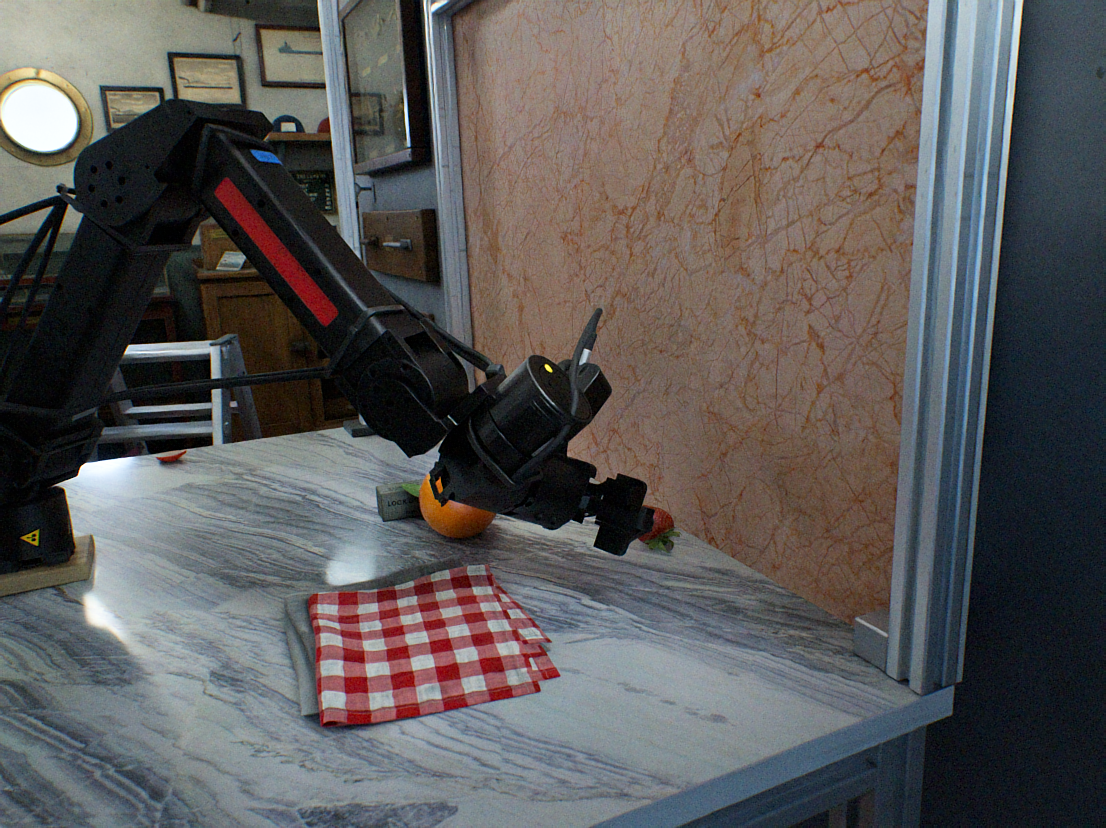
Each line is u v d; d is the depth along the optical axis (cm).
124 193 58.1
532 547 76.6
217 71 412.9
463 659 56.1
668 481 80.7
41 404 66.9
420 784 45.4
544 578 70.1
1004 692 67.0
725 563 71.7
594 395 64.0
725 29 64.0
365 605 63.5
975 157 44.3
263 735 50.2
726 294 68.5
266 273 58.4
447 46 115.8
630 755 47.1
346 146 110.7
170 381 433.2
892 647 53.2
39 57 382.3
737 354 68.2
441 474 60.6
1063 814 63.7
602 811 42.8
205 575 73.2
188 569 74.6
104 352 66.8
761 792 48.4
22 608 68.2
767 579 68.4
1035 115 58.2
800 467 63.2
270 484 97.7
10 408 66.4
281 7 420.5
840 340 57.7
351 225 113.4
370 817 43.0
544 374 56.6
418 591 65.4
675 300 75.3
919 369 48.4
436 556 75.4
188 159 57.9
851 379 57.2
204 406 279.2
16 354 401.6
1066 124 56.4
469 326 125.4
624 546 63.6
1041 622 63.2
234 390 274.2
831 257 57.4
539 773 45.9
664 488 81.5
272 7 418.8
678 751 47.3
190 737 50.3
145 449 291.0
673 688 53.5
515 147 102.2
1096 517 58.2
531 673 55.2
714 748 47.4
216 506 90.8
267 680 56.2
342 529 82.8
